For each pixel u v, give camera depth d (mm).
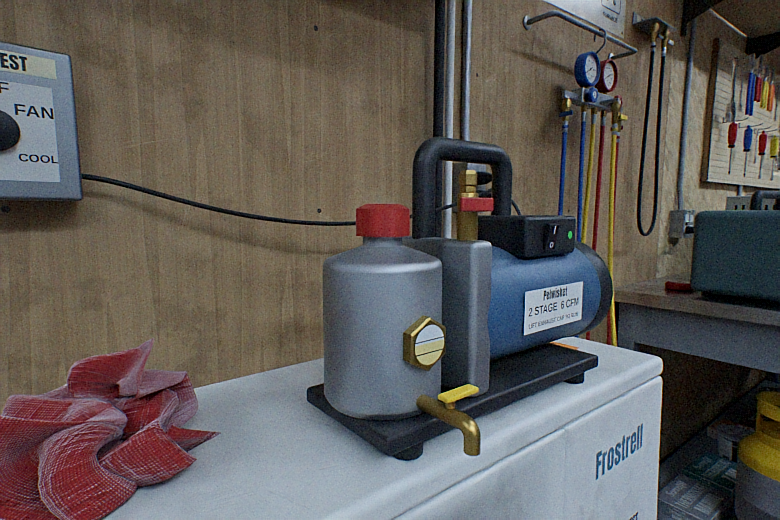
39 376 561
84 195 573
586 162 1329
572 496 456
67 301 571
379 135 851
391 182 878
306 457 341
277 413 414
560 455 436
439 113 878
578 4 1229
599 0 1292
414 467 327
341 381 346
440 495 336
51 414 352
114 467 290
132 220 607
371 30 821
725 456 1807
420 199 417
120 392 361
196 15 638
